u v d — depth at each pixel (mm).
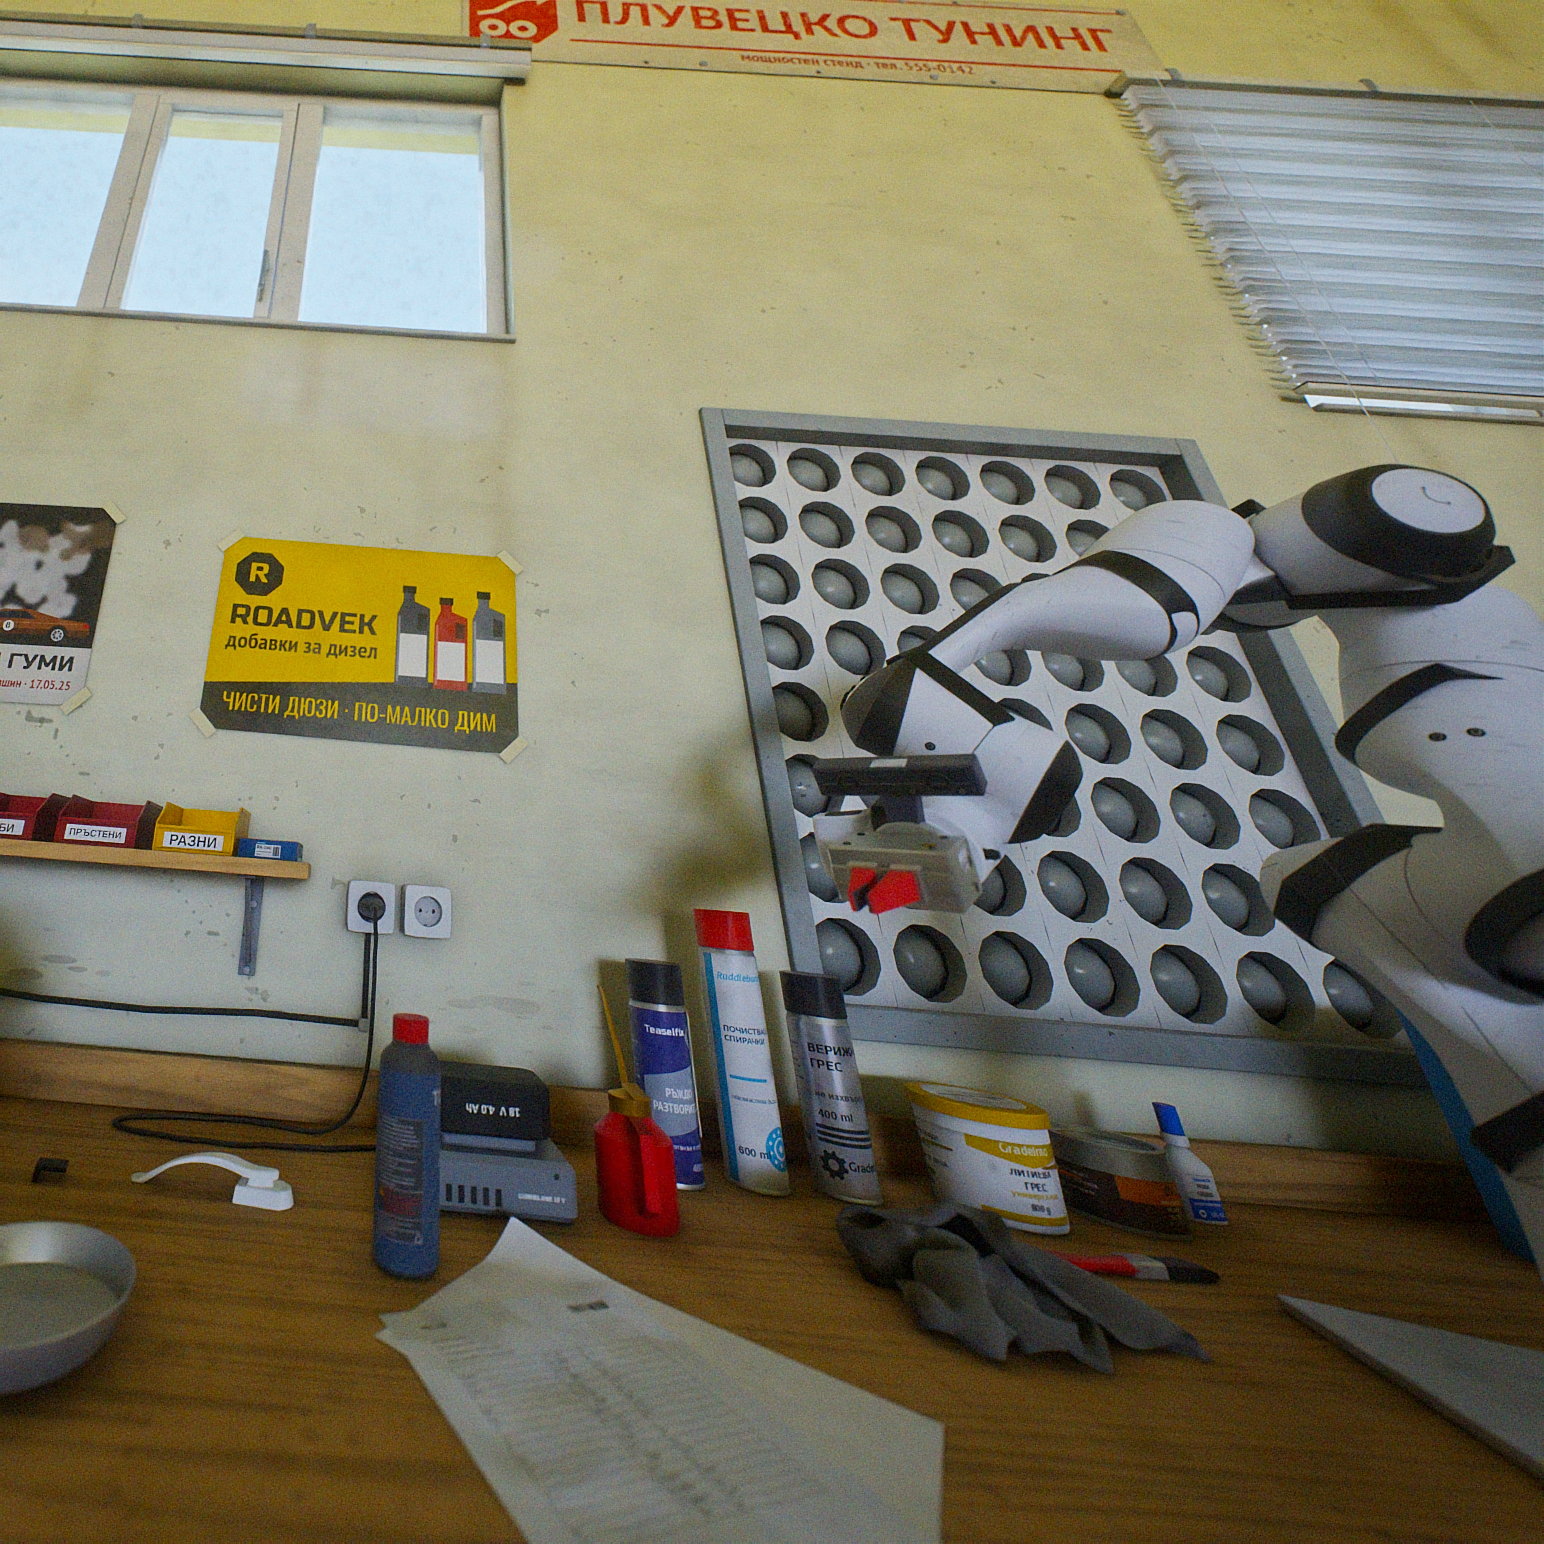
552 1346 472
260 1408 399
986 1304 510
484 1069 741
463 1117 685
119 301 1503
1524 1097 495
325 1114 866
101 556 1197
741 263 1492
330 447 1295
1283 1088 917
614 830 1034
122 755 1069
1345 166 1576
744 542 1213
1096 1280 563
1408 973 555
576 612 1171
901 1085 913
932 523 1307
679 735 1091
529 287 1458
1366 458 1313
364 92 1784
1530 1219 494
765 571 1249
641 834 1033
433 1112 585
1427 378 1353
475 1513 343
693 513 1249
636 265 1487
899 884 547
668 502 1257
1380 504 600
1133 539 690
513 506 1250
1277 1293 627
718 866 1016
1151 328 1434
